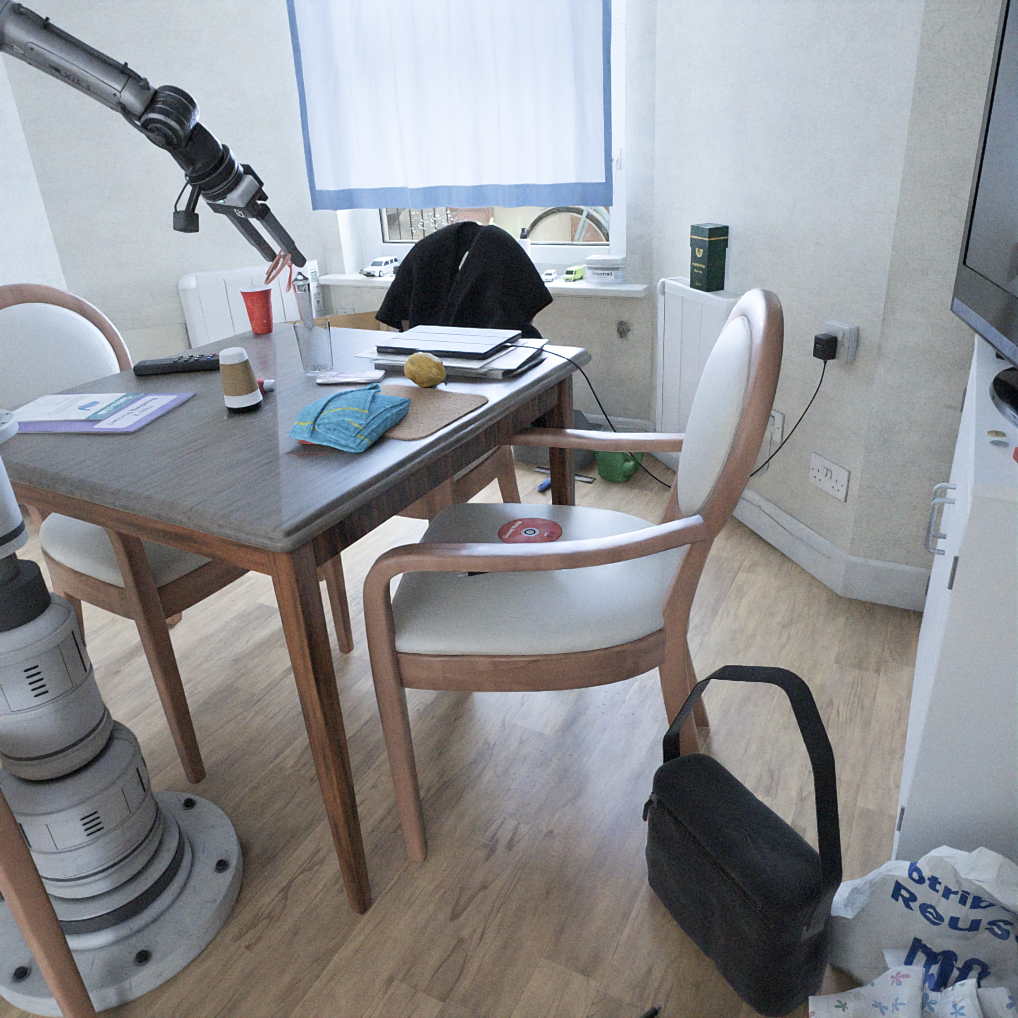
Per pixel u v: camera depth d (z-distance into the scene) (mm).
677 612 1265
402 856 1457
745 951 1125
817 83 1879
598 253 3023
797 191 2019
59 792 1187
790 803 1513
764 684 1828
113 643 2137
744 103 2158
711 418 1193
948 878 1084
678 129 2500
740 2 2093
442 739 1729
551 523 1532
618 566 1379
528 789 1585
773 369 1069
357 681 1929
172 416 1436
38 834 1199
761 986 1116
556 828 1494
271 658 2034
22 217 3029
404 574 1428
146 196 3186
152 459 1247
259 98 3169
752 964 1117
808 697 1106
